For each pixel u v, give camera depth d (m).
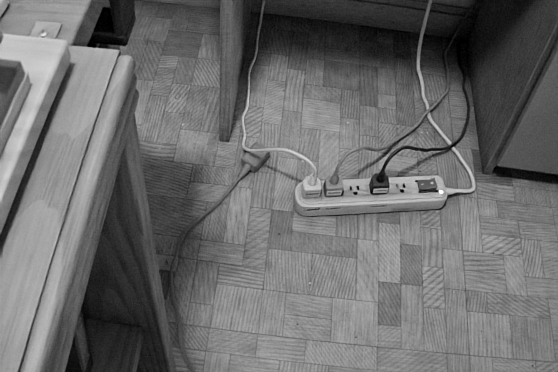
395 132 1.247
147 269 0.522
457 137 1.250
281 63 1.336
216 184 1.151
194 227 1.098
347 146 1.219
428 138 1.244
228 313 1.011
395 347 0.992
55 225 0.297
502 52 1.144
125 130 0.368
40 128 0.319
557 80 0.970
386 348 0.991
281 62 1.338
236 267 1.059
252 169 1.161
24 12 0.411
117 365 0.593
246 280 1.046
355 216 1.130
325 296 1.038
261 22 1.391
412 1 1.355
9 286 0.277
